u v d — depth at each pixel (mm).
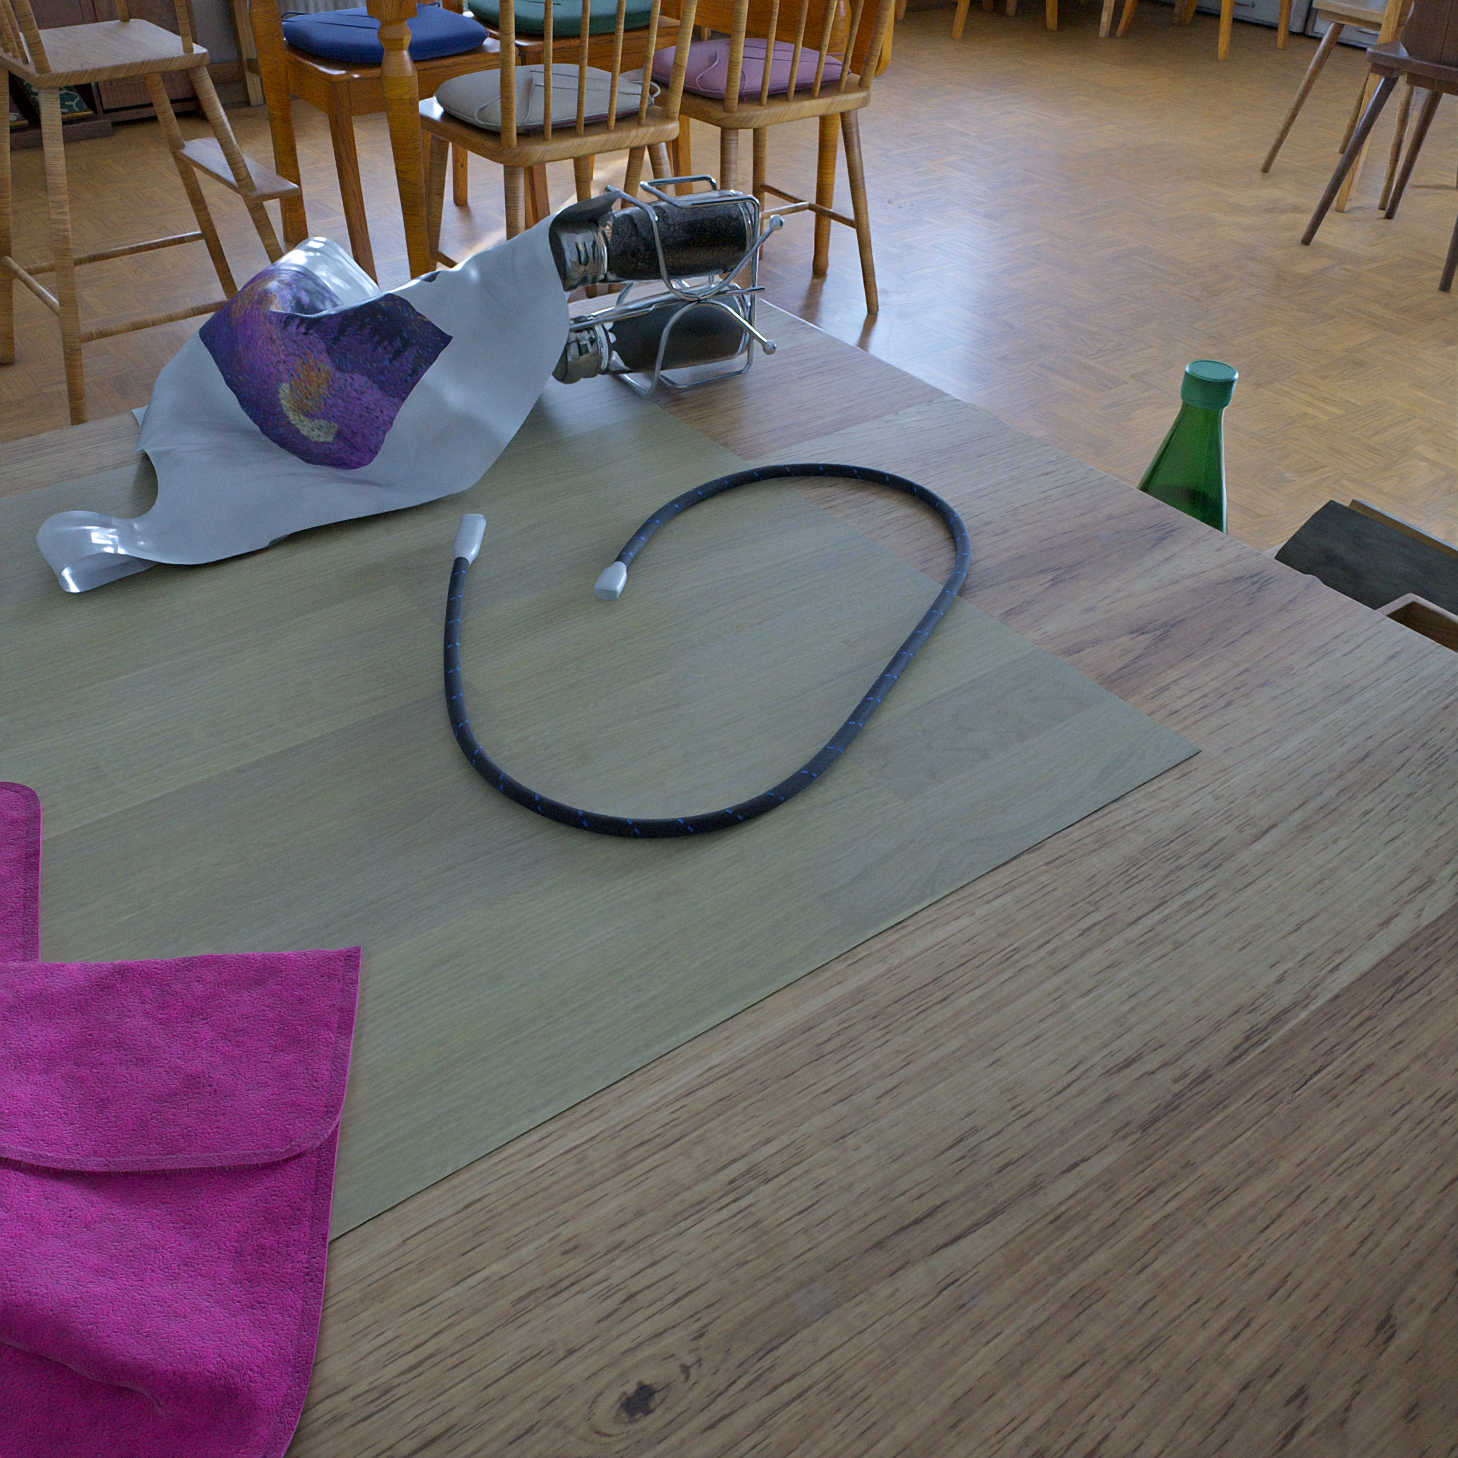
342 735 564
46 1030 434
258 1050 432
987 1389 357
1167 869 512
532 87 2451
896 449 777
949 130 4114
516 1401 352
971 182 3708
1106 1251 389
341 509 691
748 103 2570
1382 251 3350
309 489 694
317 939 476
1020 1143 417
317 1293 372
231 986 452
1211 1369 362
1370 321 2986
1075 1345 367
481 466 717
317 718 573
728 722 576
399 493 712
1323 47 3625
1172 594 663
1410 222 3535
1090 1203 401
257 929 479
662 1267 383
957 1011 457
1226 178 3796
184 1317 359
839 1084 433
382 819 525
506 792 531
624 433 785
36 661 601
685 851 514
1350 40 5165
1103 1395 356
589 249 758
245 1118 412
